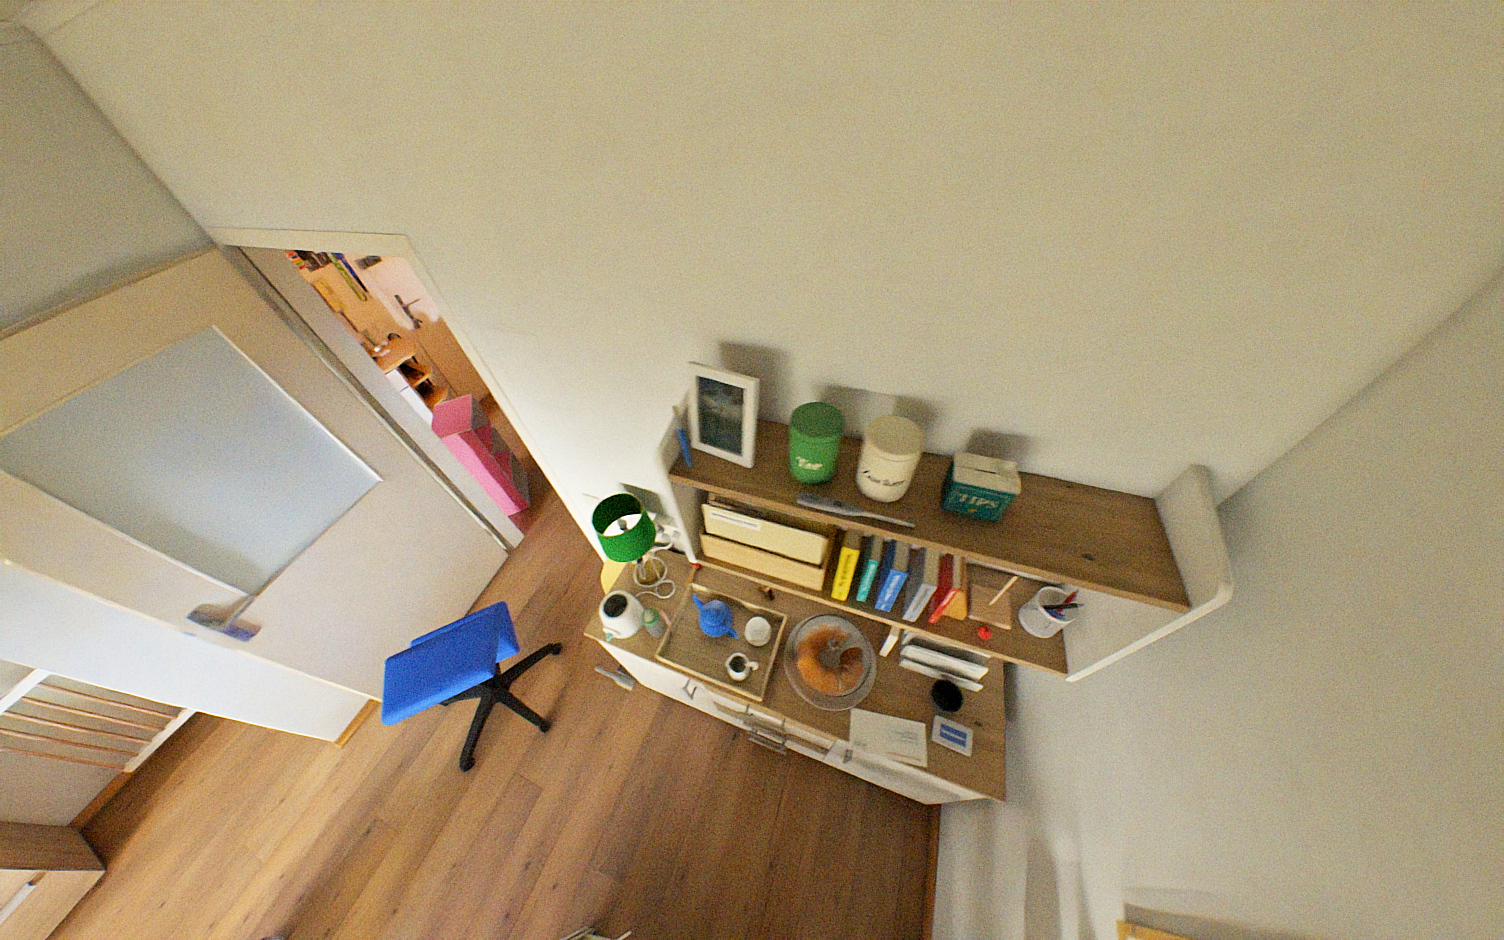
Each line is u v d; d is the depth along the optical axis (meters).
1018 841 1.043
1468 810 0.323
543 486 3.101
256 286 1.378
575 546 2.713
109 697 1.806
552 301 0.923
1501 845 0.296
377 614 1.919
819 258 0.645
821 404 0.769
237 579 1.422
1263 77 0.362
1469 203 0.359
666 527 1.467
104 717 1.710
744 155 0.578
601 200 0.705
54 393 0.982
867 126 0.506
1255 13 0.338
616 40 0.531
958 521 0.728
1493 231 0.364
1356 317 0.455
